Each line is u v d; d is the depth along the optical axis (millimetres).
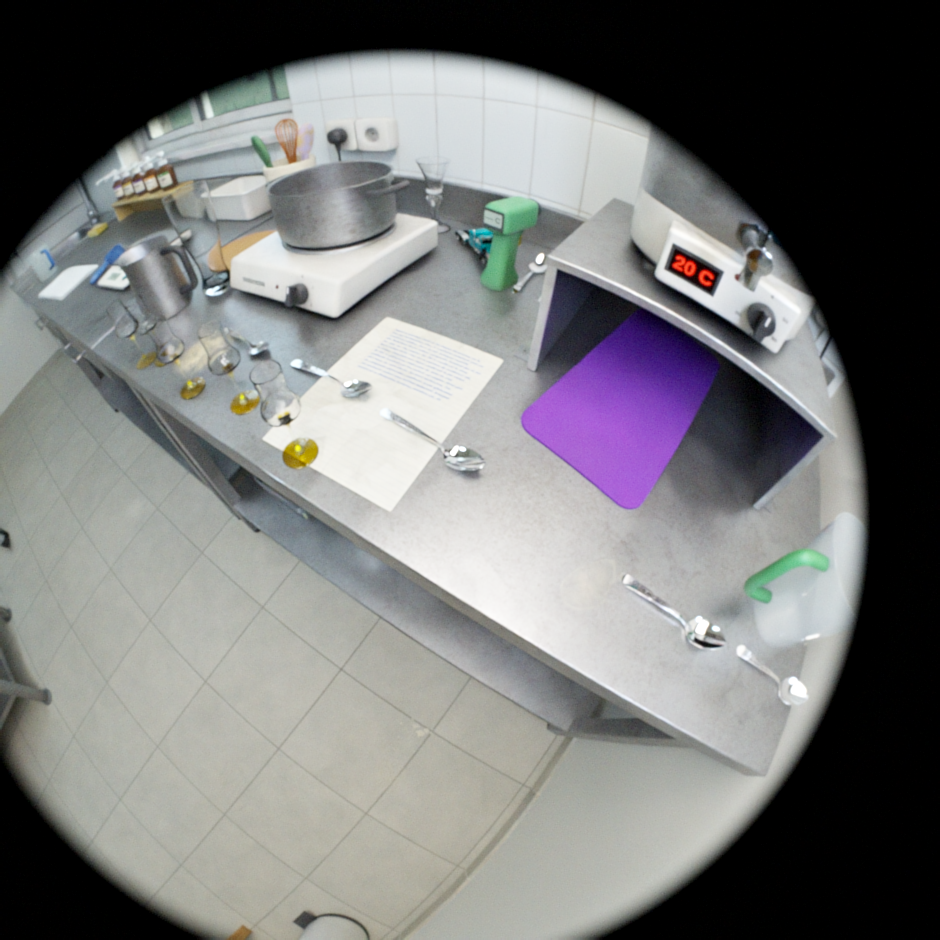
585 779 747
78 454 1691
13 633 1263
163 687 1177
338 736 1103
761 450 402
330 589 1312
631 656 327
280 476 435
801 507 372
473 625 1017
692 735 282
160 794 998
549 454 427
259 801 1007
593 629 342
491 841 910
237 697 1164
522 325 525
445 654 990
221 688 1177
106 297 724
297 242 522
